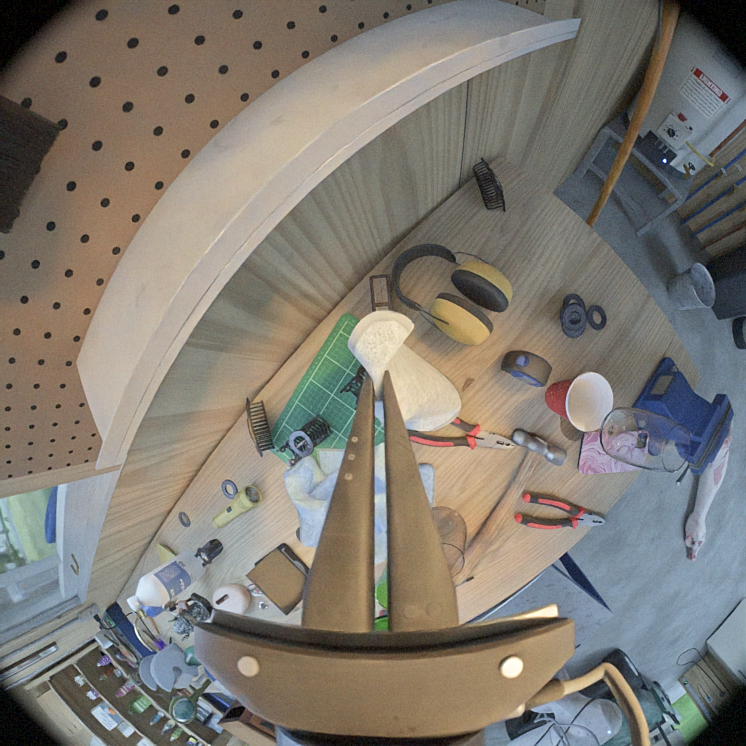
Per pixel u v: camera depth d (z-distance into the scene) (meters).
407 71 0.088
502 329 0.423
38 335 0.095
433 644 0.057
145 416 0.287
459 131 0.297
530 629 0.052
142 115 0.068
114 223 0.104
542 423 0.407
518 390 0.417
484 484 0.425
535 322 0.412
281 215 0.104
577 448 0.392
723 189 0.492
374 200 0.325
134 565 0.639
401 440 0.110
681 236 0.969
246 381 0.454
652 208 1.020
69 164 0.055
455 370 0.438
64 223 0.075
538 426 0.409
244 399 0.498
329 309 0.492
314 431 0.479
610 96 0.469
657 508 1.015
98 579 0.440
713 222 0.693
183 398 0.336
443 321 0.373
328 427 0.475
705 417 0.241
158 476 0.418
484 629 0.058
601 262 0.382
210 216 0.107
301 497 0.470
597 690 0.660
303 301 0.404
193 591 0.565
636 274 1.082
